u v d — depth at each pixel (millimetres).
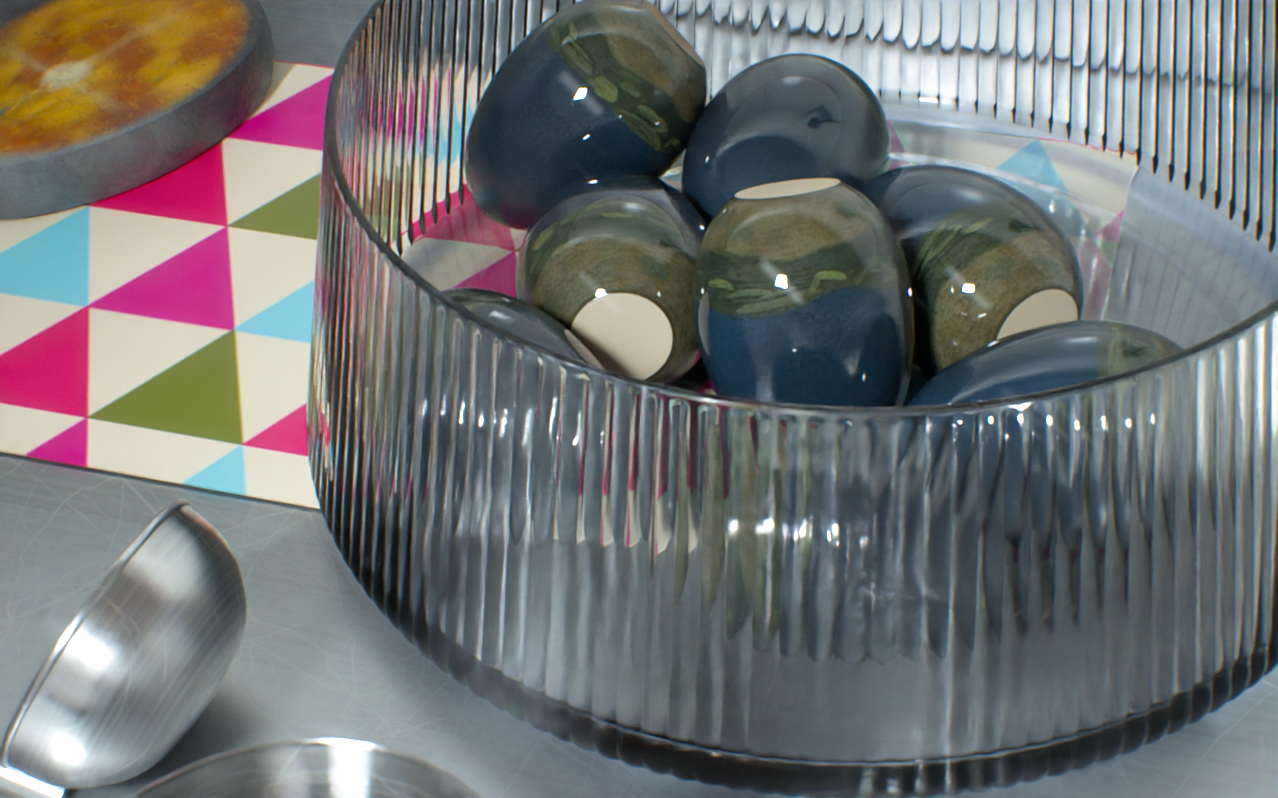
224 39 665
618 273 507
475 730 482
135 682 435
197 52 661
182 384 573
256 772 351
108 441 557
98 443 556
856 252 485
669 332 512
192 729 485
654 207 520
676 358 517
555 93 554
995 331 508
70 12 676
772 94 554
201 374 576
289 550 527
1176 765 469
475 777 472
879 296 487
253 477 545
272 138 660
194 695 448
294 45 704
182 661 441
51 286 607
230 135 662
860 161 557
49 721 435
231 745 481
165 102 641
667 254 512
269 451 552
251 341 586
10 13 725
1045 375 471
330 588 517
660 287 509
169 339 588
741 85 562
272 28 712
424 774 347
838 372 486
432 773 346
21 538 533
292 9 721
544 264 516
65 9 677
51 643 506
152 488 545
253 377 575
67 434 559
